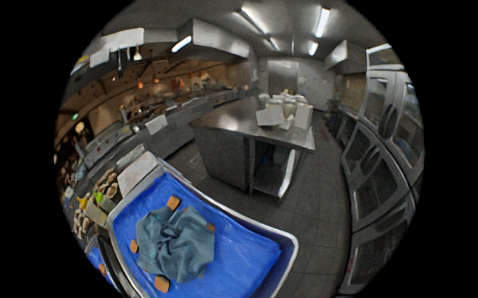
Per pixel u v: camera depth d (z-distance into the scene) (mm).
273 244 155
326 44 1167
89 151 408
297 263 481
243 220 187
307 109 598
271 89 2408
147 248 103
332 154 1582
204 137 915
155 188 289
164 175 323
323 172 1284
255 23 1058
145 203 242
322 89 3456
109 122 2715
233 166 947
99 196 118
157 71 3855
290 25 934
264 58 3898
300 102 869
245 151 804
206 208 234
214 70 5481
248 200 1099
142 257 84
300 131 658
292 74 1908
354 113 1341
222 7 537
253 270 123
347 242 432
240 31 1473
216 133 807
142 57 1012
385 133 305
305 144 530
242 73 3475
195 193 250
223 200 1112
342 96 2347
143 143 1198
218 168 1105
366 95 546
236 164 907
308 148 509
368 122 589
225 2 418
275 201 1056
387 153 287
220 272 121
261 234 185
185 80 6458
